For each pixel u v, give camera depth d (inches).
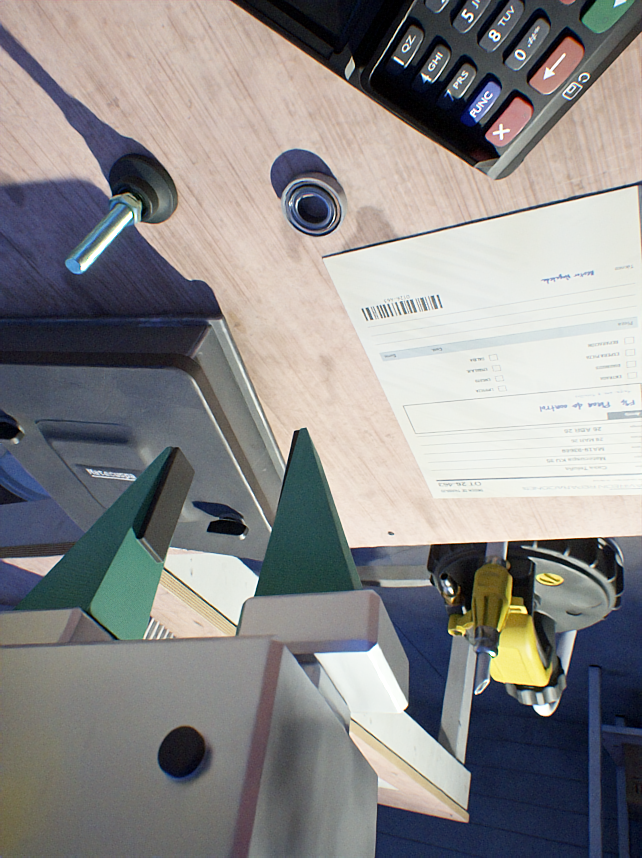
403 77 8.07
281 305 13.39
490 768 118.03
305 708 3.62
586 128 9.08
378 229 11.31
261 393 15.93
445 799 47.73
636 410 12.93
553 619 35.86
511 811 111.47
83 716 3.41
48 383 14.16
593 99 8.77
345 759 4.21
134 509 5.96
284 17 7.70
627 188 9.54
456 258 11.30
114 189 11.45
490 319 12.14
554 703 40.34
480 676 26.37
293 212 11.21
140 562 5.85
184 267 13.30
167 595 27.57
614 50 7.59
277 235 12.01
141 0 9.38
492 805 113.62
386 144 10.06
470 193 10.32
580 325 11.69
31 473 18.14
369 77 7.69
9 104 11.38
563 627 36.37
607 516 15.99
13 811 3.13
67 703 3.50
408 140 9.92
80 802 3.06
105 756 3.20
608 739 93.69
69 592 5.27
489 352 12.79
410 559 84.62
